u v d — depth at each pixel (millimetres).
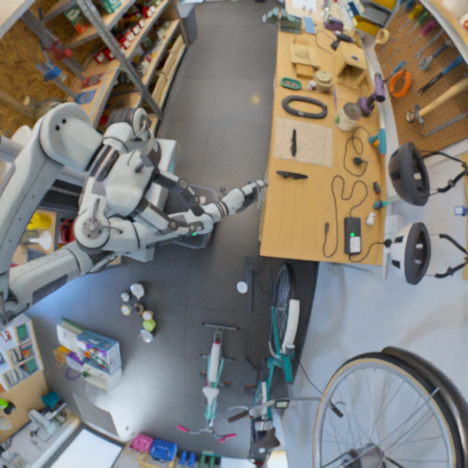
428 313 471
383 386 555
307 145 867
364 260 850
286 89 882
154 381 1700
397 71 565
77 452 985
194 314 1731
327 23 859
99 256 513
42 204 435
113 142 471
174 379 1702
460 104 305
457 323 331
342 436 624
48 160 184
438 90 386
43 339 1710
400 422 358
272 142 871
